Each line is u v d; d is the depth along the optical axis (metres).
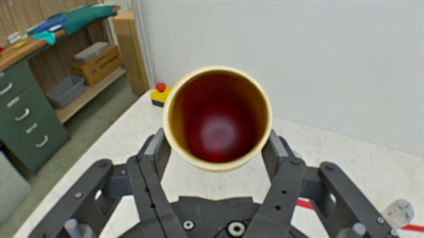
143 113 0.720
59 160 1.396
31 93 1.119
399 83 0.435
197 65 0.694
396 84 0.441
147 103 0.763
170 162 0.561
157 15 0.620
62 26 1.171
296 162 0.095
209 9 0.544
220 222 0.066
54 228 0.054
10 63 0.898
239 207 0.072
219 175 0.529
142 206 0.064
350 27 0.418
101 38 2.257
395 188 0.451
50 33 1.114
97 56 1.818
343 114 0.578
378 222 0.057
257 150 0.118
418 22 0.323
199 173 0.534
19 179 1.046
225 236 0.060
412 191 0.433
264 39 0.540
